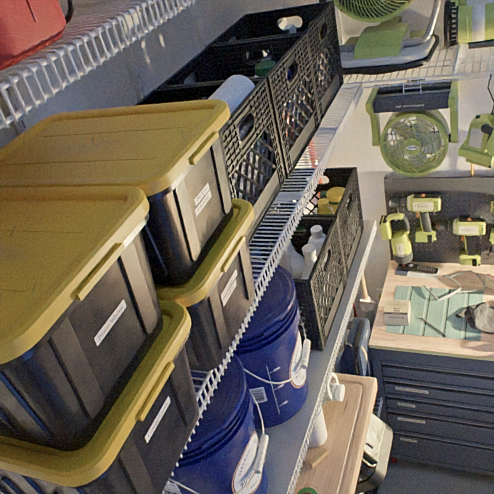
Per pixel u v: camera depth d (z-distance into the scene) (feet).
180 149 2.585
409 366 7.915
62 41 2.096
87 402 2.066
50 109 3.722
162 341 2.482
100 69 4.172
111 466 2.114
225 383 3.993
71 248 2.072
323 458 5.715
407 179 8.321
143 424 2.398
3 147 3.206
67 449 2.097
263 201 4.381
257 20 6.306
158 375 2.373
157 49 4.851
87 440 2.118
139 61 4.617
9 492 2.608
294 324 4.662
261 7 6.889
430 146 6.561
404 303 8.112
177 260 2.752
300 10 6.057
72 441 2.072
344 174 6.862
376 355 8.015
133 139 2.908
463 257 8.479
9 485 2.487
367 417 6.029
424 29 7.126
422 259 9.076
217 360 3.182
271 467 4.760
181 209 2.662
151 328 2.452
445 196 8.262
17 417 2.003
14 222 2.368
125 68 4.449
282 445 4.913
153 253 2.714
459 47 6.689
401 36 6.323
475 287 8.351
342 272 6.267
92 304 2.060
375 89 6.568
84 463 2.030
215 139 2.794
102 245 2.005
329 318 5.872
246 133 4.077
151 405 2.298
